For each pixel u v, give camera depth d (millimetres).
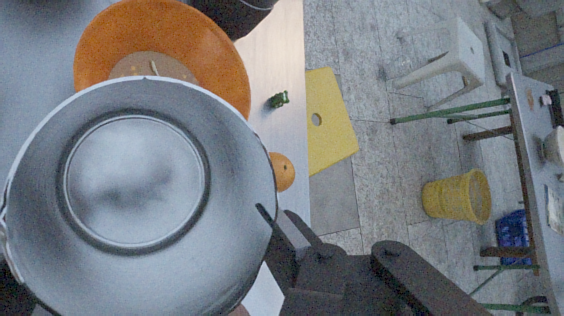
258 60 429
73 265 122
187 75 346
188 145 202
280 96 413
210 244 154
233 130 126
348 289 90
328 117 813
